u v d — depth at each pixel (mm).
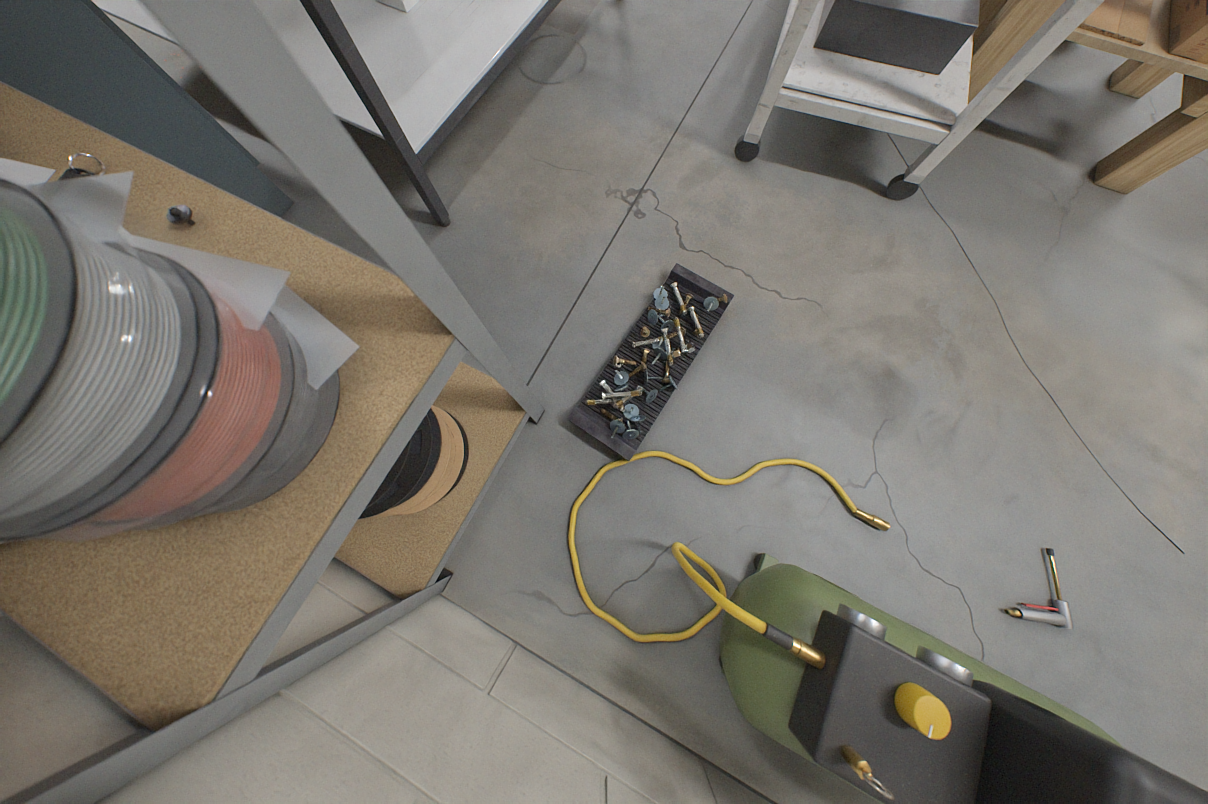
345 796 339
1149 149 970
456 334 400
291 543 340
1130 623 763
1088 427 879
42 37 628
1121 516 822
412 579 683
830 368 928
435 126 871
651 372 904
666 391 892
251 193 987
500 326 970
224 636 319
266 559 337
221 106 1205
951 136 879
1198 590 779
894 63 916
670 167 1114
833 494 842
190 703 306
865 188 1084
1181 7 854
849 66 922
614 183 1099
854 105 902
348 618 571
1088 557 799
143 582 332
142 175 465
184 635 320
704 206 1072
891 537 815
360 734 403
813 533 819
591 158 1127
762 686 496
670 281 975
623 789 525
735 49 1255
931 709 385
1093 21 860
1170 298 973
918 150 1123
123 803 263
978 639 758
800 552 808
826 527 822
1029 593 781
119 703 307
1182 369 917
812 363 932
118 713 311
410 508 594
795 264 1014
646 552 811
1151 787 309
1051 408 893
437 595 782
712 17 1302
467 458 742
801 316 969
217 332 256
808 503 837
